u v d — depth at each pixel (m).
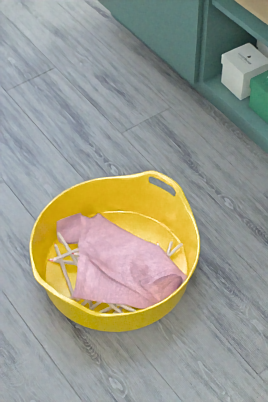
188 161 2.269
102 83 2.480
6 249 2.078
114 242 2.052
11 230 2.118
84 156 2.285
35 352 1.885
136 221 2.129
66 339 1.908
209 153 2.288
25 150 2.302
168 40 2.322
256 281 2.009
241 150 2.295
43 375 1.846
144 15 2.370
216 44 2.228
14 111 2.405
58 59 2.556
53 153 2.293
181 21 2.206
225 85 2.296
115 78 2.495
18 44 2.608
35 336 1.913
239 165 2.259
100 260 1.978
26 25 2.672
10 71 2.522
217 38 2.212
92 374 1.848
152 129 2.351
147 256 2.013
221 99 2.268
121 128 2.355
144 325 1.909
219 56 2.276
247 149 2.298
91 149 2.302
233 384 1.827
